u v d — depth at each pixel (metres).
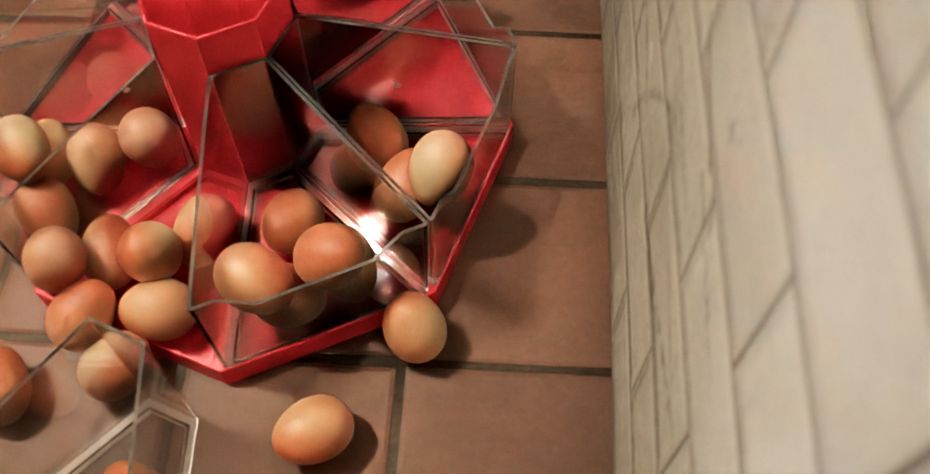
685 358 0.417
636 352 0.553
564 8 0.839
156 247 0.618
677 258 0.447
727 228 0.354
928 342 0.184
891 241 0.205
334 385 0.650
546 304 0.683
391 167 0.677
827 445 0.237
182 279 0.677
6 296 0.686
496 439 0.630
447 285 0.692
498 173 0.744
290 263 0.643
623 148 0.653
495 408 0.641
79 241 0.624
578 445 0.627
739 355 0.327
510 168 0.747
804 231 0.265
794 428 0.263
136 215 0.697
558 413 0.639
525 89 0.789
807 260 0.261
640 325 0.545
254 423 0.635
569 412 0.640
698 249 0.403
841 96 0.240
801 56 0.274
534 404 0.643
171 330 0.624
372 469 0.618
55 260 0.605
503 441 0.629
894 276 0.202
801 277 0.266
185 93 0.638
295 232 0.649
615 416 0.624
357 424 0.635
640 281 0.553
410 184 0.655
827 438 0.237
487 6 0.841
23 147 0.645
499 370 0.656
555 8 0.839
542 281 0.693
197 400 0.644
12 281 0.693
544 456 0.623
